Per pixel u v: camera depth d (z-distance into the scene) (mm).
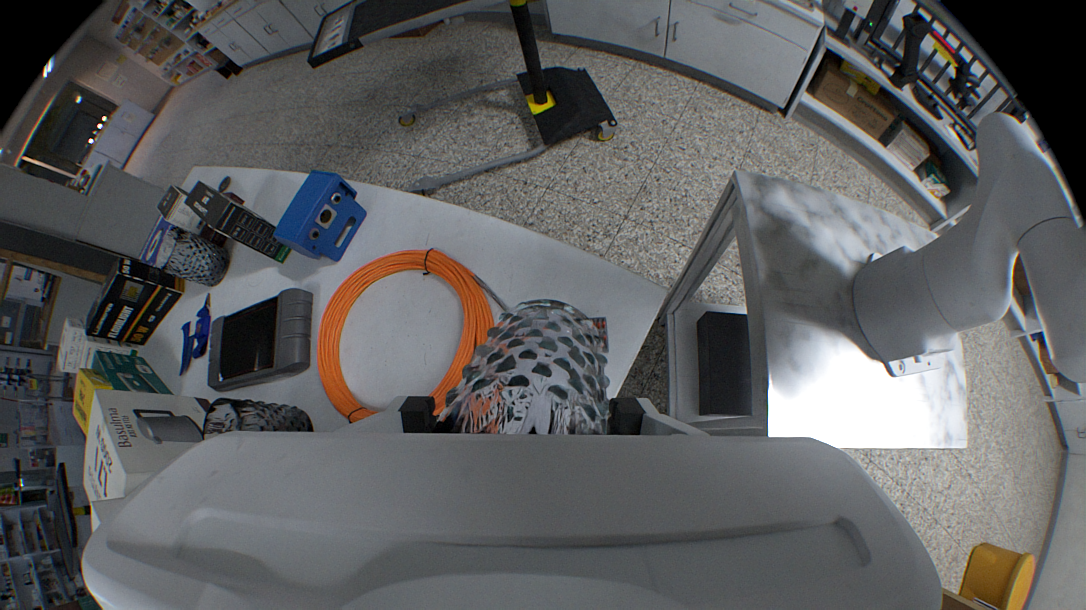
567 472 78
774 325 380
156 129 2090
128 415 309
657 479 75
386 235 440
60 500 881
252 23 981
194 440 390
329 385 432
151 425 336
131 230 1084
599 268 392
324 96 1386
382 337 438
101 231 879
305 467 78
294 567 55
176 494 63
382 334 438
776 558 56
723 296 1061
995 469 749
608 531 62
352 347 446
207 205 335
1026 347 598
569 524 64
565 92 999
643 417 125
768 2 412
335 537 62
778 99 854
